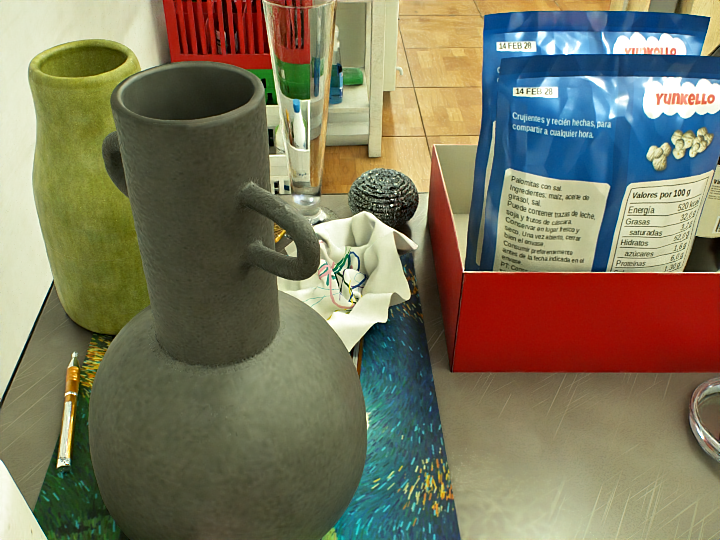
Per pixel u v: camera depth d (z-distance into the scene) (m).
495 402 0.620
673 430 0.600
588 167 0.544
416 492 0.548
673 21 0.599
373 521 0.528
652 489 0.556
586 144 0.538
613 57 0.527
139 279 0.633
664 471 0.569
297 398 0.439
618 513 0.539
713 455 0.577
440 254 0.719
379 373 0.641
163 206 0.367
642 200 0.557
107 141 0.428
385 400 0.617
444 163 0.797
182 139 0.344
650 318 0.613
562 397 0.626
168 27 2.087
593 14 0.595
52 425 0.595
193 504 0.426
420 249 0.785
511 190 0.566
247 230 0.387
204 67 0.393
